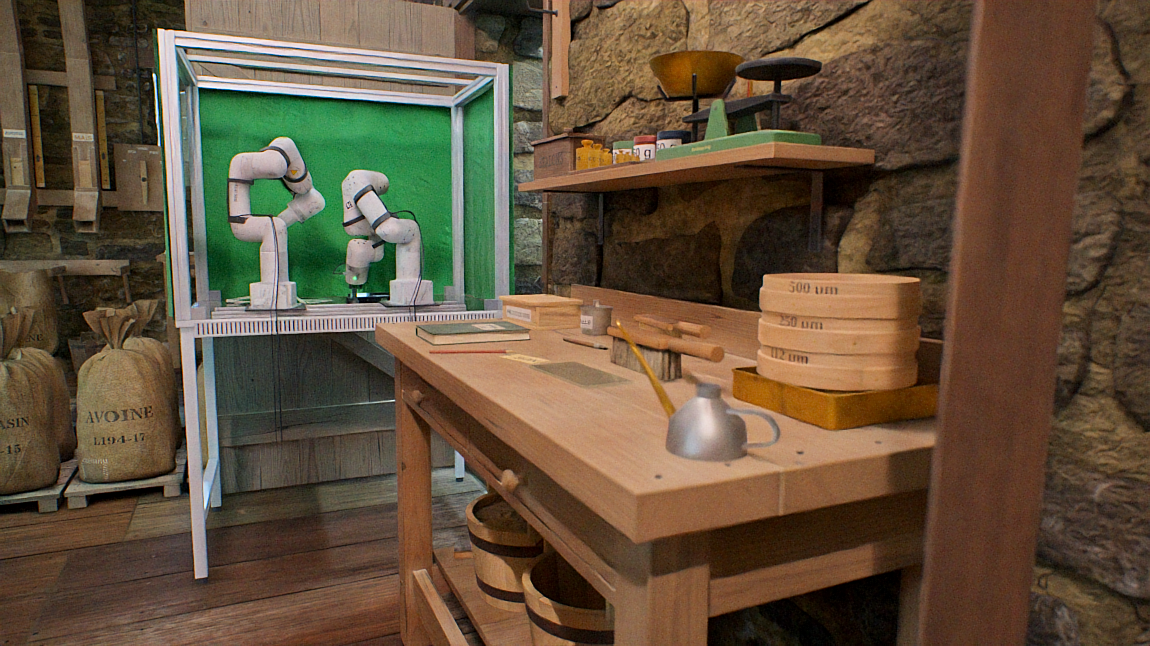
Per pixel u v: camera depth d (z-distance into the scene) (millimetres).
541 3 3230
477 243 2984
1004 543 471
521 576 1642
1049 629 934
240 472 3043
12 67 5416
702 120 1358
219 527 2729
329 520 2804
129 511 2878
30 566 2401
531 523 1046
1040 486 479
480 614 1655
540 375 1223
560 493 944
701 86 1337
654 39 1730
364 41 3051
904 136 1109
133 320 3010
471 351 1438
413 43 3136
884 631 1182
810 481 760
